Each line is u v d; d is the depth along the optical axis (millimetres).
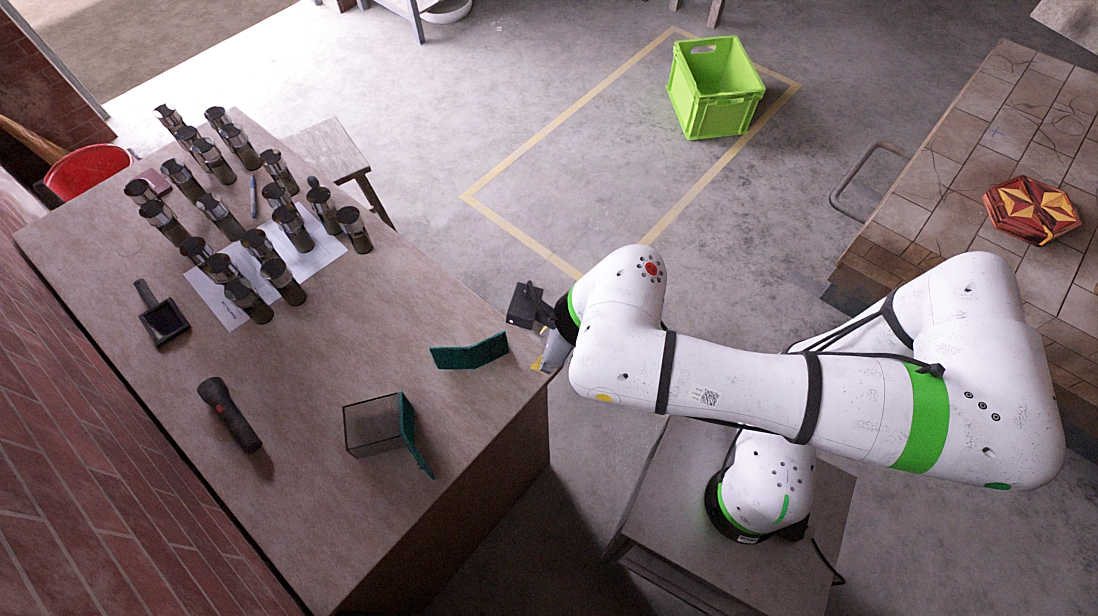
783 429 619
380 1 2828
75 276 1186
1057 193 1409
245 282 1037
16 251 1223
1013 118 1624
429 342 1095
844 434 586
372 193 1907
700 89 2638
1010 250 1373
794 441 619
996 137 1583
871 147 1980
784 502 879
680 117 2532
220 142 1399
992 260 655
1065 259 1358
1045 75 1726
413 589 1272
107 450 754
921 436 561
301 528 915
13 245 1245
